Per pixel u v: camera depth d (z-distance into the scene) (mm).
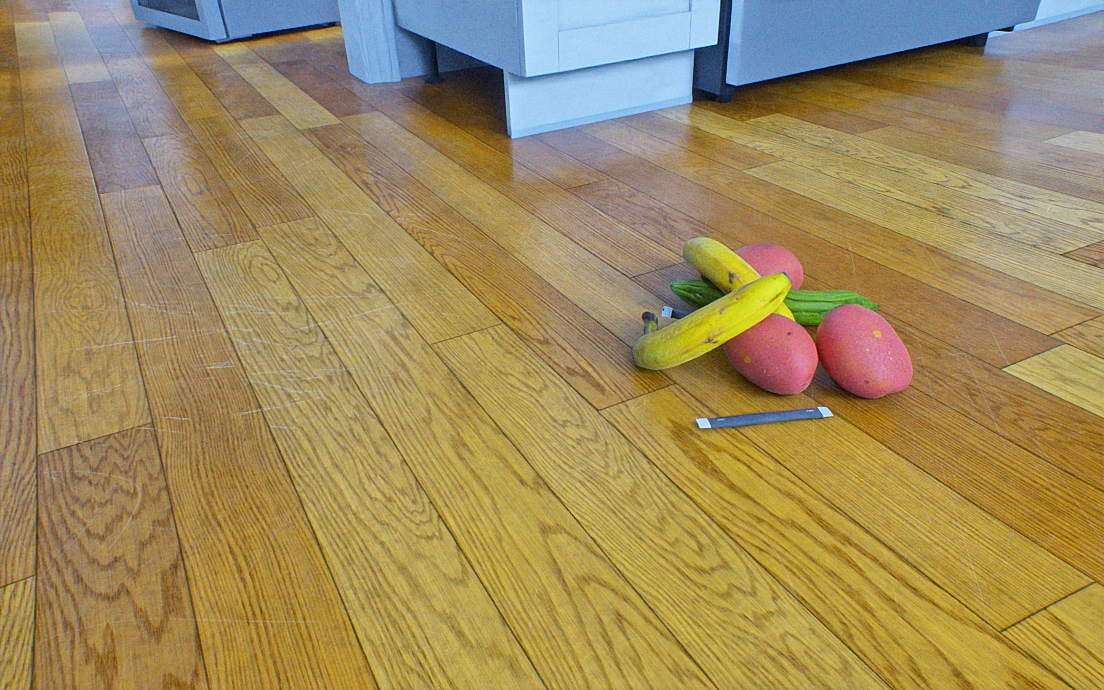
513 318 853
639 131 1414
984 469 622
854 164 1216
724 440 662
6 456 685
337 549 574
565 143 1374
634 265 953
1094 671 478
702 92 1617
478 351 798
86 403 747
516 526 585
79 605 544
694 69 1537
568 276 935
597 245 1007
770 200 1110
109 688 489
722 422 672
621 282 916
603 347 795
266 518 605
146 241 1068
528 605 524
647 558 554
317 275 962
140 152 1403
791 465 632
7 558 585
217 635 516
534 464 644
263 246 1042
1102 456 632
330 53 2088
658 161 1272
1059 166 1162
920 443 650
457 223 1087
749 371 704
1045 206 1045
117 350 827
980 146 1254
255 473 650
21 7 2751
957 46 1827
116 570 568
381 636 508
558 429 682
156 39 2299
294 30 2384
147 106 1670
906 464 629
